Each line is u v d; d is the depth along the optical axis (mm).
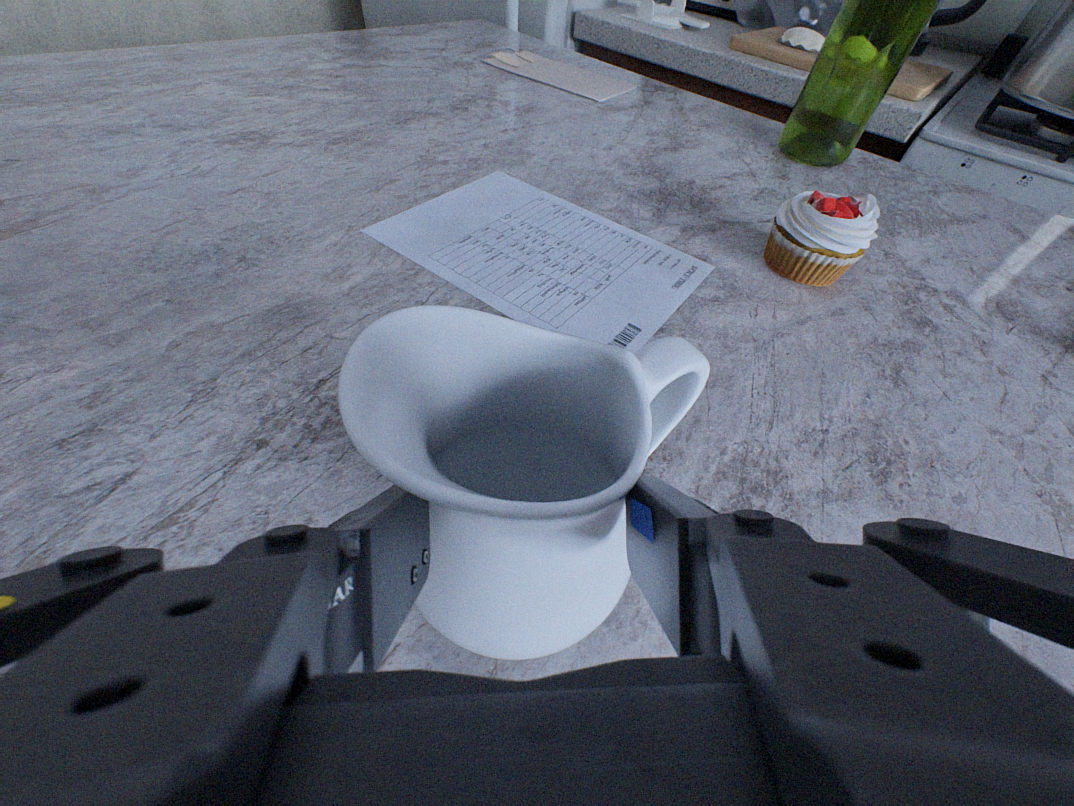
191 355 219
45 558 155
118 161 332
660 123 514
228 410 201
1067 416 256
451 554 107
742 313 290
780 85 669
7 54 885
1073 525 208
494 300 271
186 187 319
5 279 240
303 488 180
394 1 988
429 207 336
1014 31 877
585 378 125
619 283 297
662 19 783
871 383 258
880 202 429
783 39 705
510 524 87
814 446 222
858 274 337
